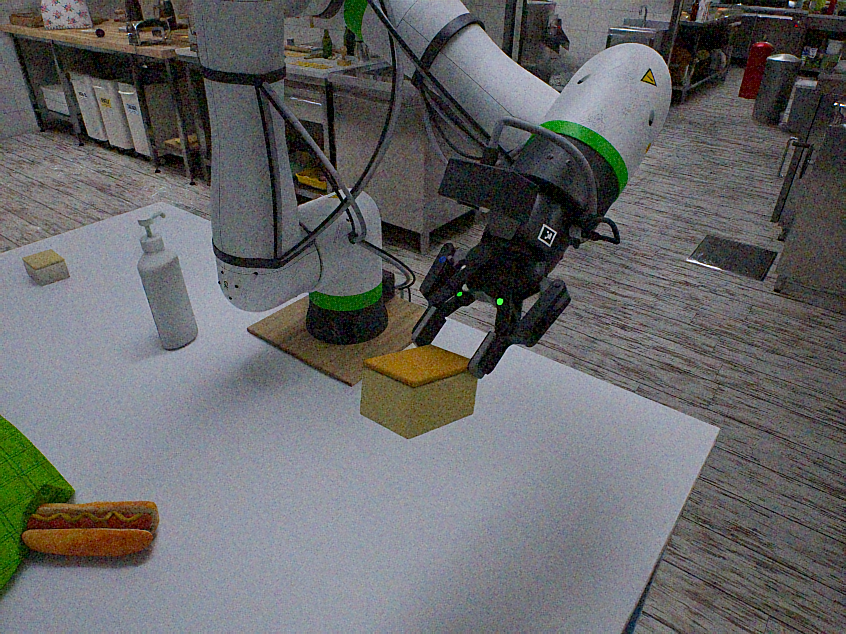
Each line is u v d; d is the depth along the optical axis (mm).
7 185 4152
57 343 1071
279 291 876
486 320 2730
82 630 623
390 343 1071
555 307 503
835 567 1650
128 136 4576
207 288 1250
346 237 949
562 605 658
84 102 4709
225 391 965
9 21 4905
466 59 708
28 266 1247
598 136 526
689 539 1729
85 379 985
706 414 2198
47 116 5391
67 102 4778
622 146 533
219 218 805
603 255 3325
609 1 5455
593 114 532
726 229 3667
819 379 2387
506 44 3128
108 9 5168
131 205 3855
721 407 2233
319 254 914
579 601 662
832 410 2225
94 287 1247
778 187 4349
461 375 497
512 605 658
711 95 7117
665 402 2254
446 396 489
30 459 828
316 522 749
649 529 746
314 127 4251
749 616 1526
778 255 3365
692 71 6925
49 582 670
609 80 544
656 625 1505
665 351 2541
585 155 523
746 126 5872
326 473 819
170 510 760
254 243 813
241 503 772
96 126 4762
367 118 3033
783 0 8664
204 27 672
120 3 5025
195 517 752
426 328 540
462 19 711
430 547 720
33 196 3975
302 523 747
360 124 3079
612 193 544
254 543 721
